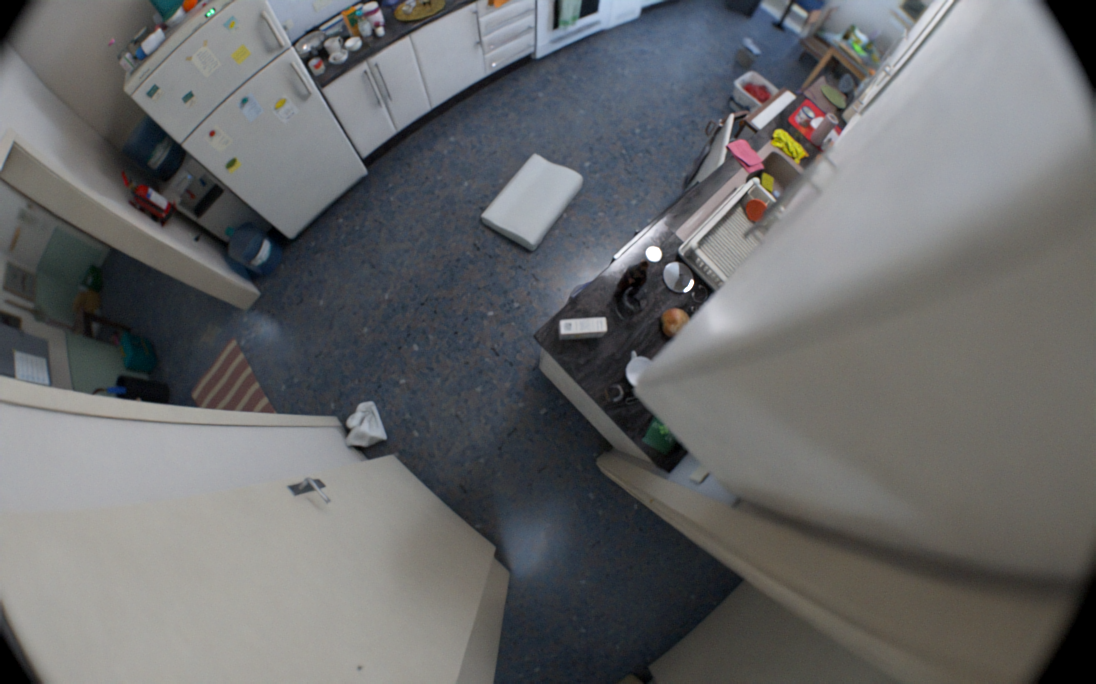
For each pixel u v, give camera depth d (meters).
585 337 1.244
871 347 0.185
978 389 0.111
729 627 1.580
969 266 0.095
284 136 1.557
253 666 0.363
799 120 1.476
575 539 1.945
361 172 2.239
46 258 1.459
